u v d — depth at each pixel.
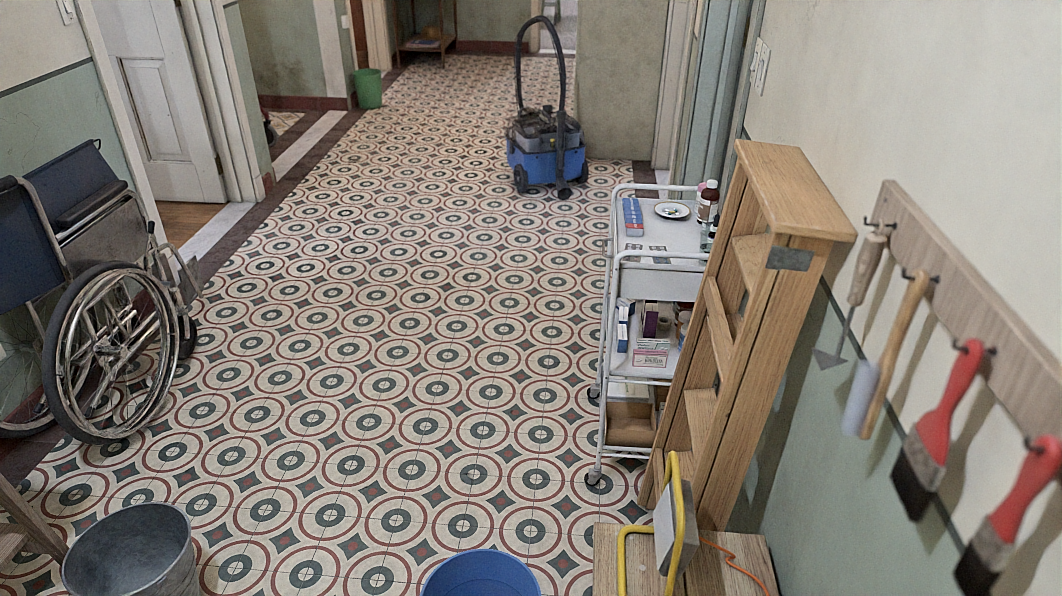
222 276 3.160
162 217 3.665
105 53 2.550
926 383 0.852
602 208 3.817
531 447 2.265
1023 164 0.688
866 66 1.093
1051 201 0.644
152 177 3.743
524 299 3.023
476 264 3.278
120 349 2.173
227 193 3.826
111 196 2.176
